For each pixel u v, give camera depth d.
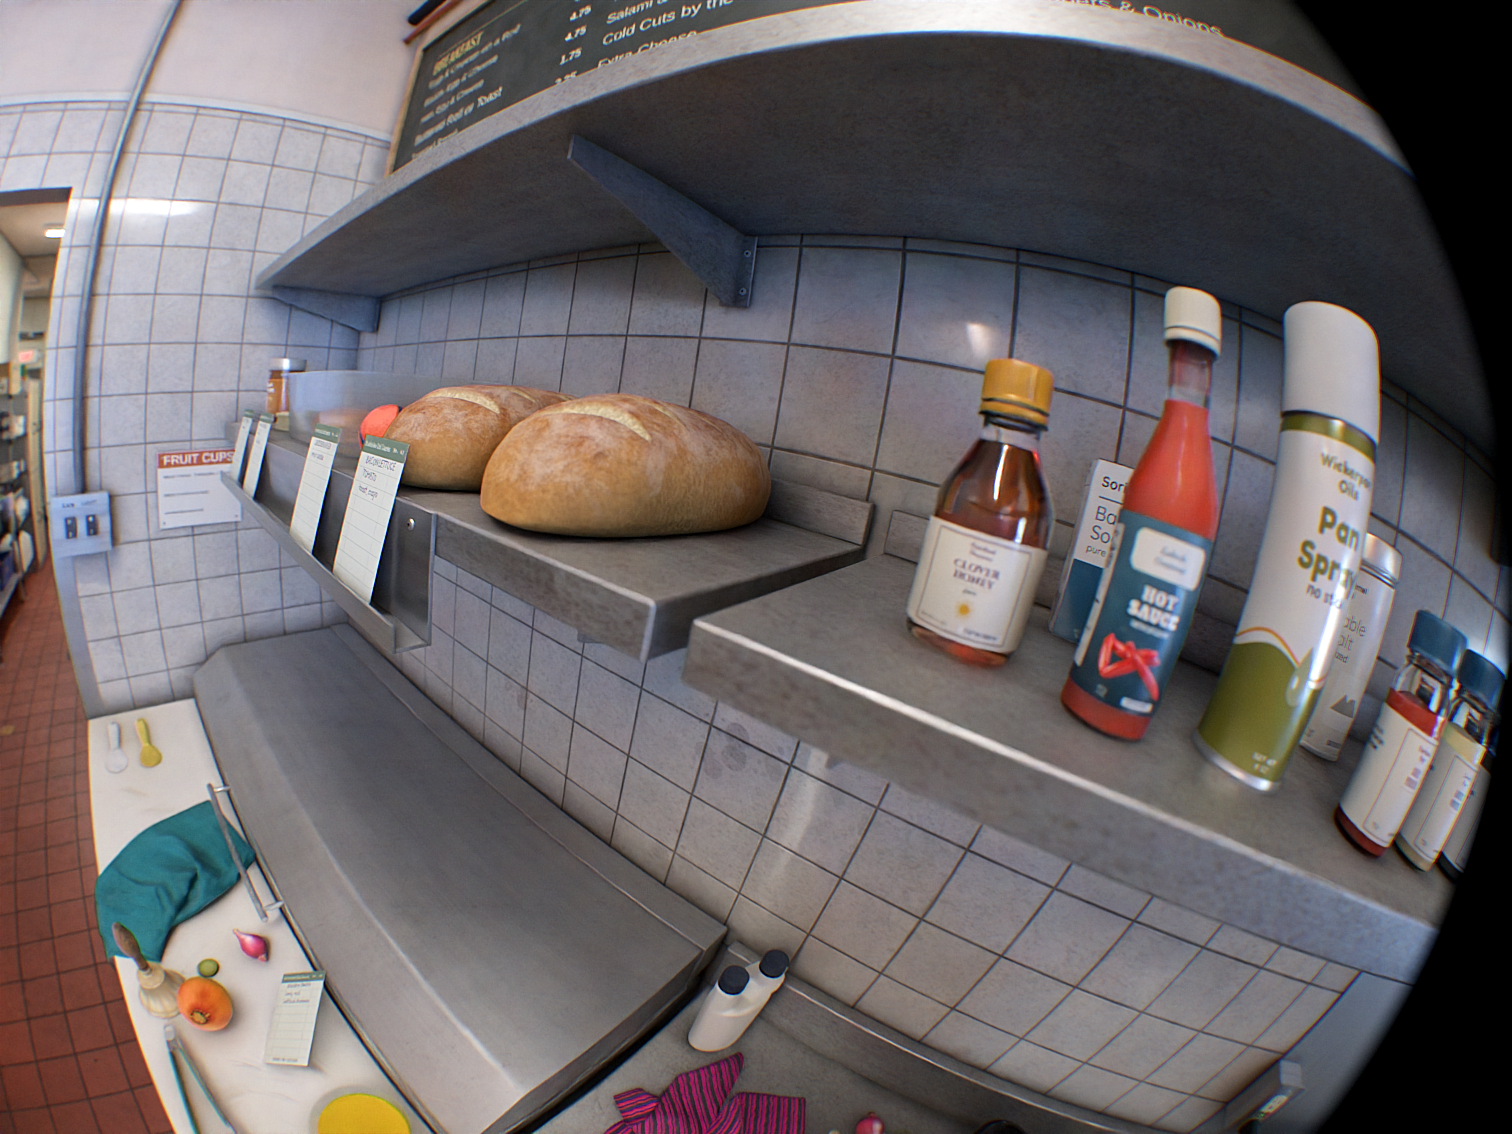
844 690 0.187
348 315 1.041
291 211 0.922
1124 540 0.149
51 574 3.333
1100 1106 0.244
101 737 0.840
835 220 0.400
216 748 0.870
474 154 0.363
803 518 0.499
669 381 0.602
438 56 0.825
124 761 0.802
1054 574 0.345
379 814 0.751
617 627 0.261
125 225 0.666
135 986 0.410
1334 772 0.095
